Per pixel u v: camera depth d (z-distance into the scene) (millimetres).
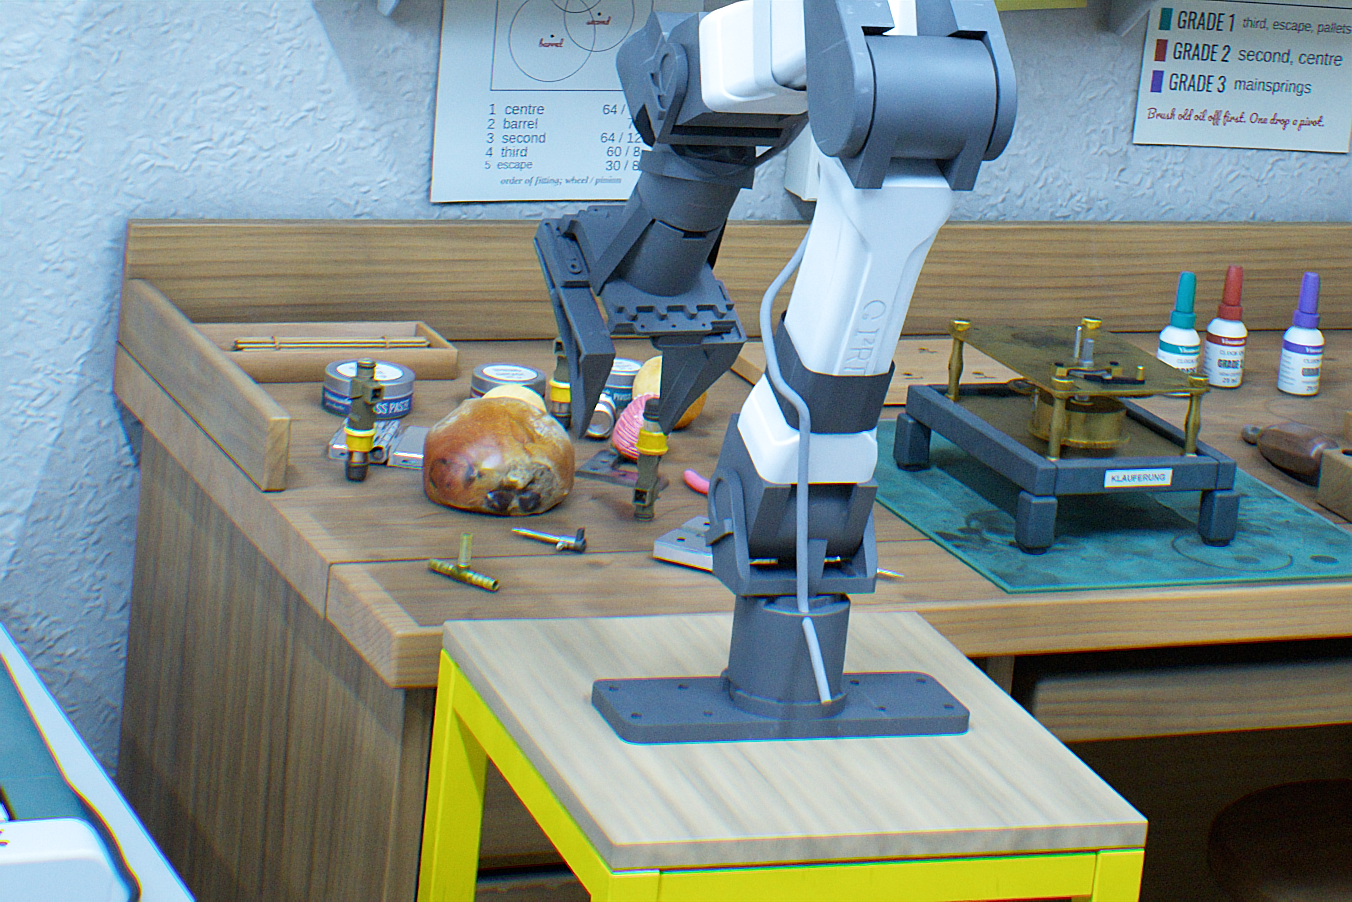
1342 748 3216
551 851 2266
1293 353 2915
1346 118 3145
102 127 2684
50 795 1873
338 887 2297
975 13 1922
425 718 2212
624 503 2453
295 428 2539
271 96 2735
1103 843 1943
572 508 2430
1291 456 2665
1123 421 2489
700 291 2237
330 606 2264
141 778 2688
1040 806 1952
